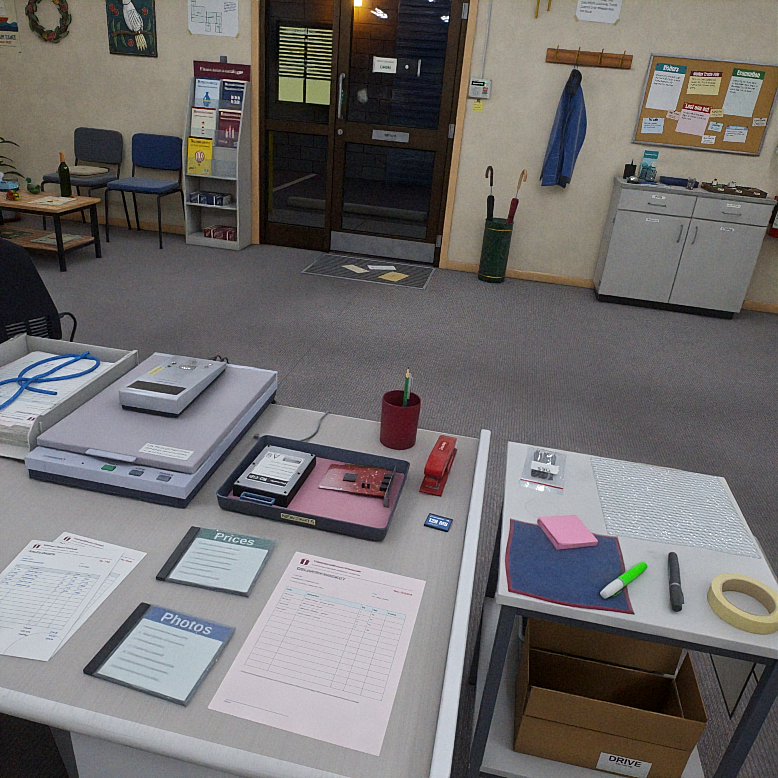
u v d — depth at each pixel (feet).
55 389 4.354
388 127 16.723
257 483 3.709
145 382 4.184
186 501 3.598
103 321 12.292
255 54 16.538
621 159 15.900
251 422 4.462
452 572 3.322
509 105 15.912
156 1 16.548
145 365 4.737
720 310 15.710
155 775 2.512
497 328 13.746
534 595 3.207
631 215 15.068
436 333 13.168
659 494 4.117
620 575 3.392
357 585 3.177
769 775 4.937
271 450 4.043
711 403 11.154
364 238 18.028
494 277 16.826
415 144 16.761
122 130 18.111
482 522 7.571
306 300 14.395
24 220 19.008
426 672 2.742
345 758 2.364
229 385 4.553
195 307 13.405
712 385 11.885
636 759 3.725
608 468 4.359
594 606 3.170
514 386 11.124
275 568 3.242
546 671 4.259
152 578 3.108
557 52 15.051
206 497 3.726
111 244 17.343
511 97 15.830
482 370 11.640
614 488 4.163
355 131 16.925
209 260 16.688
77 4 16.962
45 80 17.964
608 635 4.077
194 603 2.986
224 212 18.370
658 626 3.098
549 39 15.168
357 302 14.559
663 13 14.512
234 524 3.527
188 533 3.387
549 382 11.400
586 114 15.653
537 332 13.725
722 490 4.245
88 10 16.970
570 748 3.793
